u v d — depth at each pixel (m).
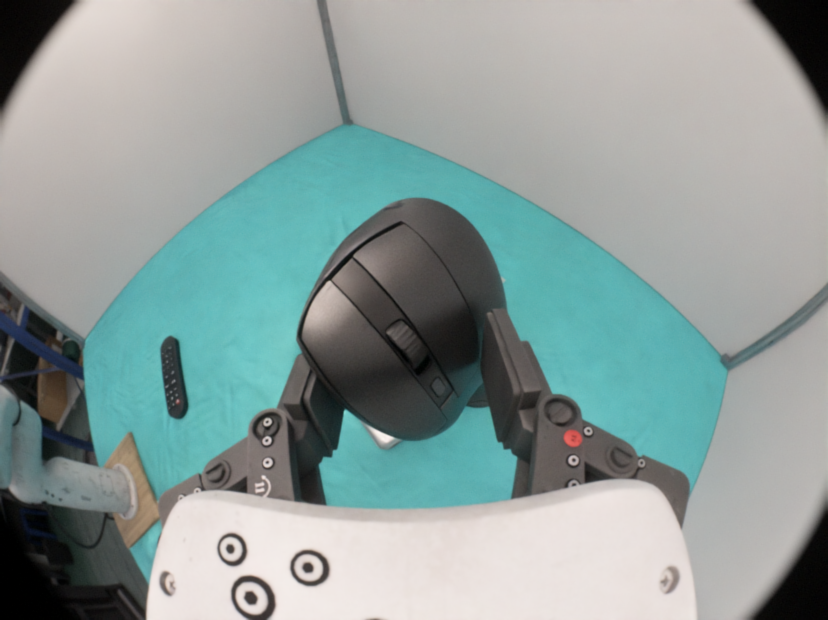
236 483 0.055
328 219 0.592
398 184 0.637
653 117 0.257
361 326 0.079
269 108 0.627
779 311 0.197
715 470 0.232
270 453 0.058
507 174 0.582
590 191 0.451
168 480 0.325
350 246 0.084
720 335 0.352
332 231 0.572
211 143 0.569
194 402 0.402
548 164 0.484
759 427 0.178
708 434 0.298
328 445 0.083
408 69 0.527
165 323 0.491
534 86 0.375
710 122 0.179
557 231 0.540
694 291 0.372
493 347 0.090
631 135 0.310
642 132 0.290
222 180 0.672
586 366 0.399
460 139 0.603
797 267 0.136
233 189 0.714
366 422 0.087
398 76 0.564
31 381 0.919
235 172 0.689
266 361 0.437
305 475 0.073
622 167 0.364
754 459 0.154
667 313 0.429
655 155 0.298
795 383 0.125
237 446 0.064
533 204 0.583
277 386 0.415
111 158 0.349
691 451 0.294
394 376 0.085
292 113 0.693
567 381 0.390
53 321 0.348
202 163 0.586
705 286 0.344
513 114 0.454
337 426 0.091
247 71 0.494
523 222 0.555
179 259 0.588
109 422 0.369
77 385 0.598
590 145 0.385
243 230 0.607
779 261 0.172
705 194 0.259
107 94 0.230
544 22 0.259
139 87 0.295
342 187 0.648
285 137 0.737
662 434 0.323
